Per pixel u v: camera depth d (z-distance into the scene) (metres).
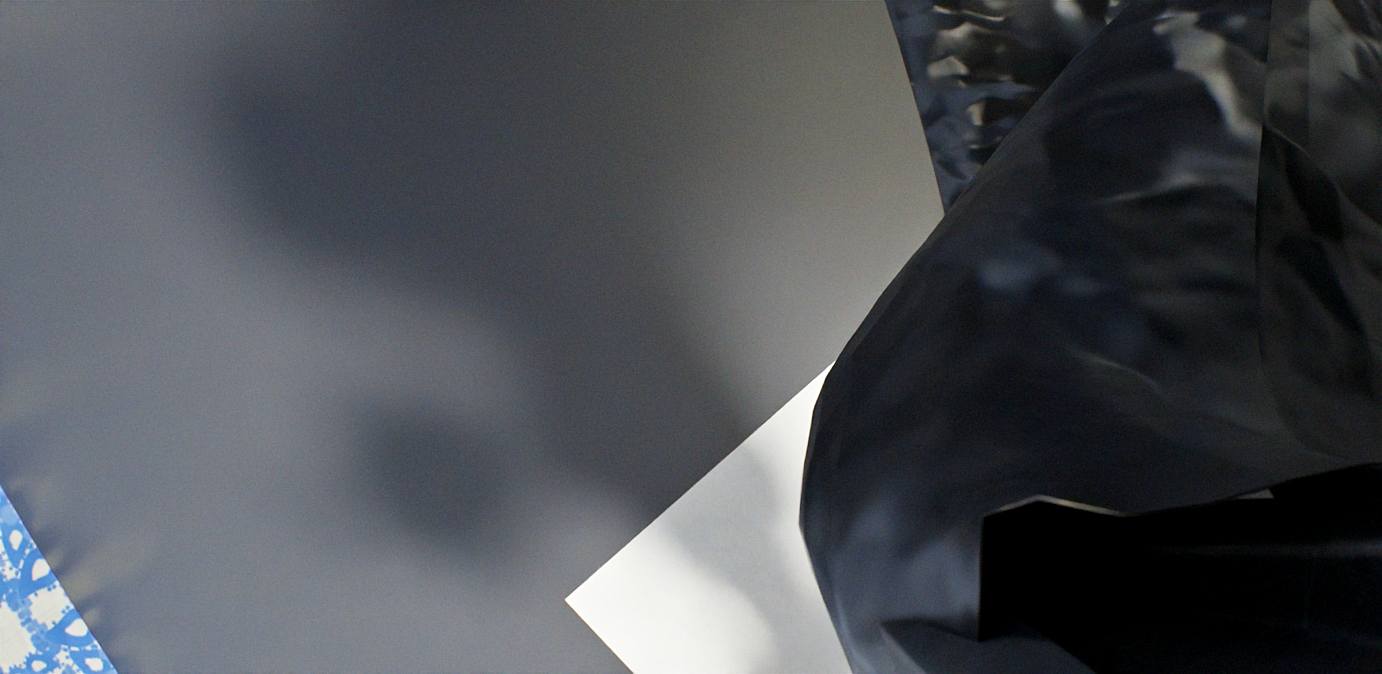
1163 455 0.051
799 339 0.341
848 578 0.059
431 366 0.412
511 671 0.469
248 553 0.522
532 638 0.454
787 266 0.331
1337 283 0.082
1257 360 0.071
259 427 0.475
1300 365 0.072
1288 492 0.150
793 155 0.315
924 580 0.054
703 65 0.313
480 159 0.362
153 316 0.478
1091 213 0.082
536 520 0.423
